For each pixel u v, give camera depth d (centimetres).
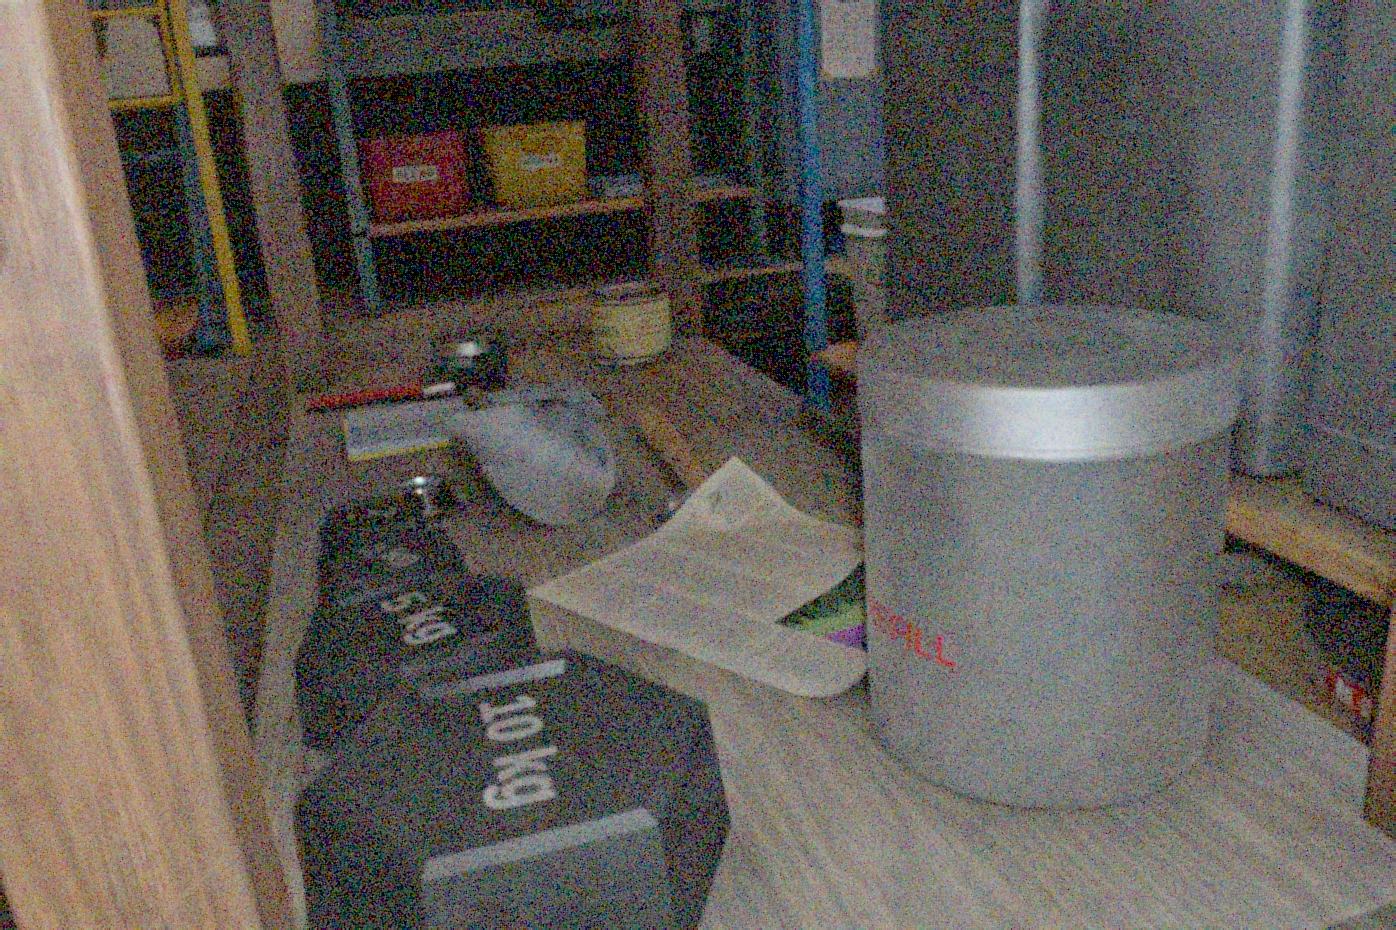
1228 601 97.8
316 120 332.6
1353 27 63.4
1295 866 46.8
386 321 284.1
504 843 40.9
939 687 52.3
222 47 270.0
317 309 139.7
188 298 314.1
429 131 342.8
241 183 331.5
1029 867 48.2
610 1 286.6
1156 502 47.1
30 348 23.8
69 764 26.6
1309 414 75.8
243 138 131.7
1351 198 65.6
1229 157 73.8
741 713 61.9
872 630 56.8
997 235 102.0
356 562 76.0
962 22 101.5
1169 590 48.8
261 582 130.8
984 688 50.8
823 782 55.3
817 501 91.7
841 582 76.3
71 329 24.0
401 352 247.0
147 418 26.3
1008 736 51.0
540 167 301.2
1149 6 78.7
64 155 23.1
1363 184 64.6
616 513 92.4
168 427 28.7
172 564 26.4
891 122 117.6
